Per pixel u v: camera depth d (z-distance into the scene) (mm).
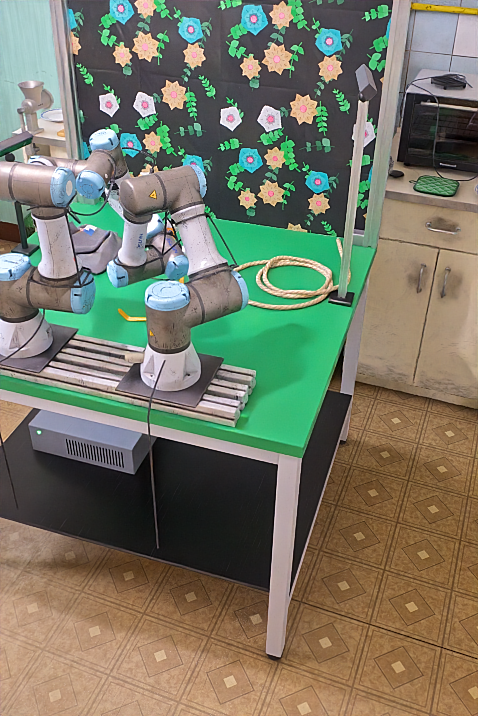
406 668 1904
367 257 2113
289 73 1990
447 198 2305
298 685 1862
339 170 2100
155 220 1668
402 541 2253
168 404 1524
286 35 1937
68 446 2167
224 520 2007
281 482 1536
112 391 1554
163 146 2231
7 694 1828
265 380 1625
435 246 2424
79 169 1556
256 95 2053
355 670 1898
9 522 2291
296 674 1886
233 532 1973
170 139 2210
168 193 1463
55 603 2051
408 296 2562
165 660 1913
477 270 2416
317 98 2005
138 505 2048
